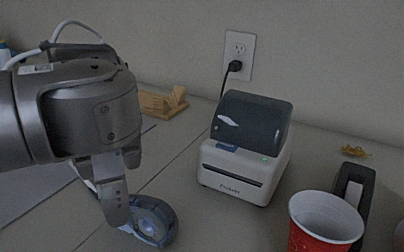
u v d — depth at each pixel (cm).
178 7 84.6
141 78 99.5
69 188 52.7
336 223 38.1
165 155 63.2
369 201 48.0
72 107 17.6
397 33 65.2
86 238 43.8
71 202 49.8
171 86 95.5
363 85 71.6
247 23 77.9
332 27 70.0
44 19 108.5
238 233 46.2
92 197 51.1
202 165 52.0
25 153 17.4
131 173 57.3
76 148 18.8
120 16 94.1
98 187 28.3
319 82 75.6
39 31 111.8
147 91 90.2
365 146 72.1
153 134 70.5
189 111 82.7
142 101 83.6
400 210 53.4
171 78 94.3
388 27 65.5
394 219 51.3
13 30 117.6
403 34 64.8
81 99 17.4
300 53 75.0
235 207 51.0
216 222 47.8
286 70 78.0
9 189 51.2
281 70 78.6
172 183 55.4
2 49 92.9
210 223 47.6
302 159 65.3
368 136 75.4
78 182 54.2
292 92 79.4
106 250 42.1
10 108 16.5
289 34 74.5
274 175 48.2
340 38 70.1
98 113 18.0
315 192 38.7
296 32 73.7
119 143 19.5
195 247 43.4
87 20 100.3
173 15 86.1
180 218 48.1
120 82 18.7
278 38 76.0
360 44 68.8
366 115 73.8
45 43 21.2
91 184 52.5
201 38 85.0
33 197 49.8
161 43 91.3
